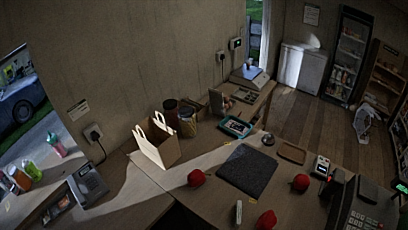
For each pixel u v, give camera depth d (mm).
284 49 2685
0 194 800
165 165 809
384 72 1779
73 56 563
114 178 797
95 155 841
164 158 783
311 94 2854
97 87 725
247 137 960
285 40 2788
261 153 856
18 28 298
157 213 659
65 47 515
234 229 588
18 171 572
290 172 756
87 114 728
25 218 476
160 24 863
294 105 2624
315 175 703
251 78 1509
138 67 878
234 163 818
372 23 1285
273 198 669
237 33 1563
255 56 4223
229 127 1024
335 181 530
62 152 809
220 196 709
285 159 818
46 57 460
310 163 775
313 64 2458
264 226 530
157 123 867
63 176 724
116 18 647
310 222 545
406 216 597
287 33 2927
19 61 6167
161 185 767
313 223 537
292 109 2548
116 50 728
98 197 689
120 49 744
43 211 575
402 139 1492
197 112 1047
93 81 695
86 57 617
